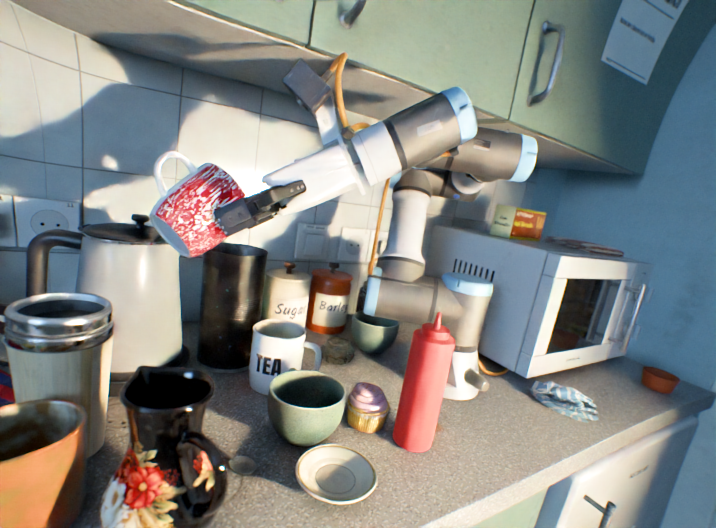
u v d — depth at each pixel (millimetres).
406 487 458
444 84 607
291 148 836
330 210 927
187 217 432
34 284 541
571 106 786
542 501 663
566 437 618
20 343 350
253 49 531
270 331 649
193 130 729
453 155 502
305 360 737
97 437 418
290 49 509
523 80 694
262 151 806
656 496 905
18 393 370
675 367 1118
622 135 918
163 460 302
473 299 658
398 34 542
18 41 587
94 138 652
